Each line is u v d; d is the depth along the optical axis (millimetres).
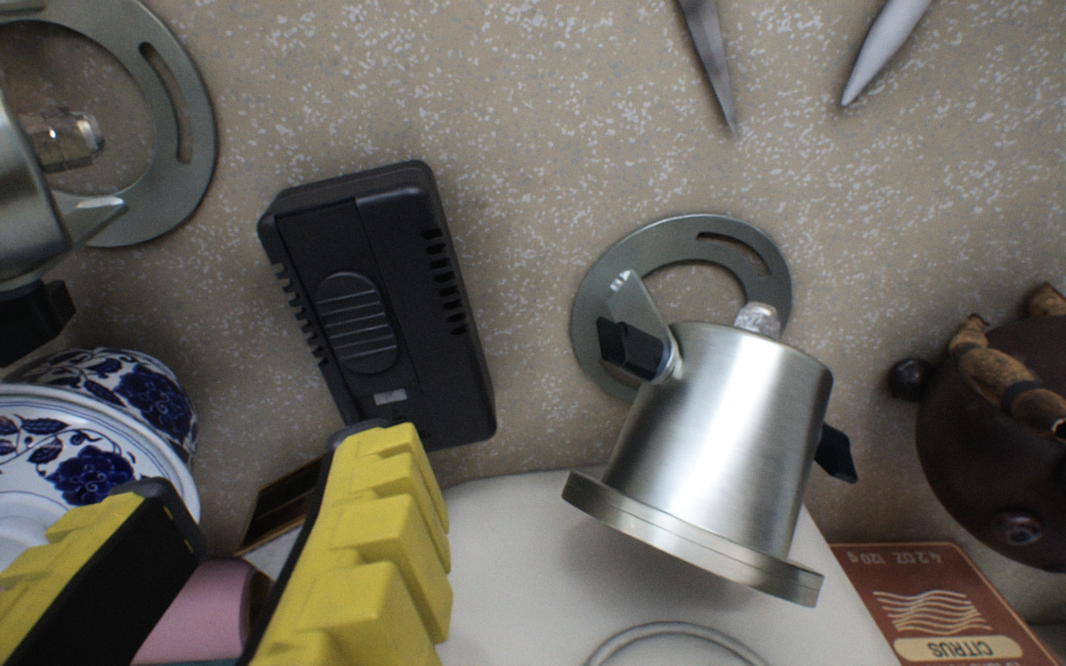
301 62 213
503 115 228
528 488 310
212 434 294
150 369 243
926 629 323
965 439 244
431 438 266
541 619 251
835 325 289
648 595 257
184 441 238
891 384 295
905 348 299
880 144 245
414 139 230
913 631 321
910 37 225
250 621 333
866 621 245
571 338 281
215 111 219
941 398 261
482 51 216
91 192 231
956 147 248
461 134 230
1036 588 414
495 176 239
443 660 244
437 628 95
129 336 263
